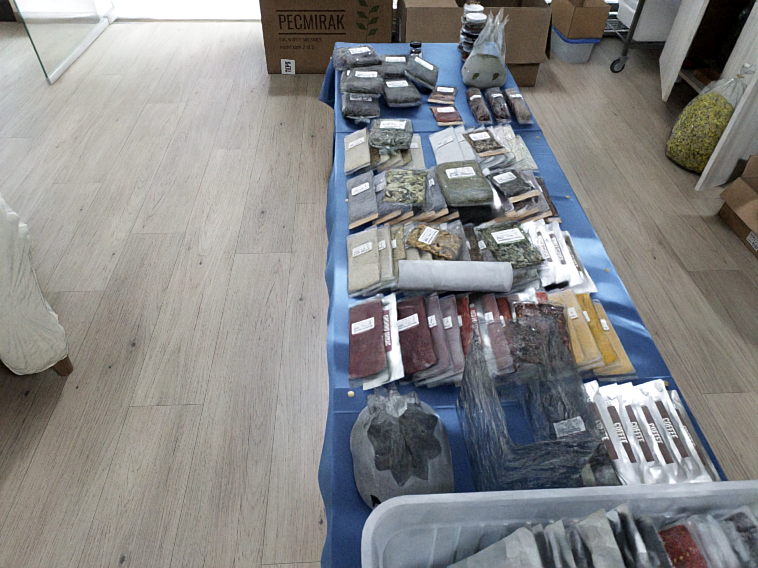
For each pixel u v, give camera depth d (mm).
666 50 2684
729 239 1938
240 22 3390
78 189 2080
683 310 1683
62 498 1225
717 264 1841
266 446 1326
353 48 1686
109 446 1318
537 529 548
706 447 798
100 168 2186
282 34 2714
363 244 1076
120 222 1940
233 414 1389
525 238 1062
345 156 1339
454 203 1134
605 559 513
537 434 808
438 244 1049
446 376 881
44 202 2017
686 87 2838
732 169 1957
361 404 840
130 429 1352
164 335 1571
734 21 2666
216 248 1849
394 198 1143
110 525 1185
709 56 2774
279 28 2692
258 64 2941
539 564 522
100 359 1505
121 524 1187
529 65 2722
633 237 1936
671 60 2504
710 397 1454
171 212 1988
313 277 1757
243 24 3366
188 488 1247
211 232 1910
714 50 2755
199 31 3269
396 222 1140
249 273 1764
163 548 1153
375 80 1526
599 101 2702
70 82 2740
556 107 2647
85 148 2293
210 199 2050
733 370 1520
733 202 1921
